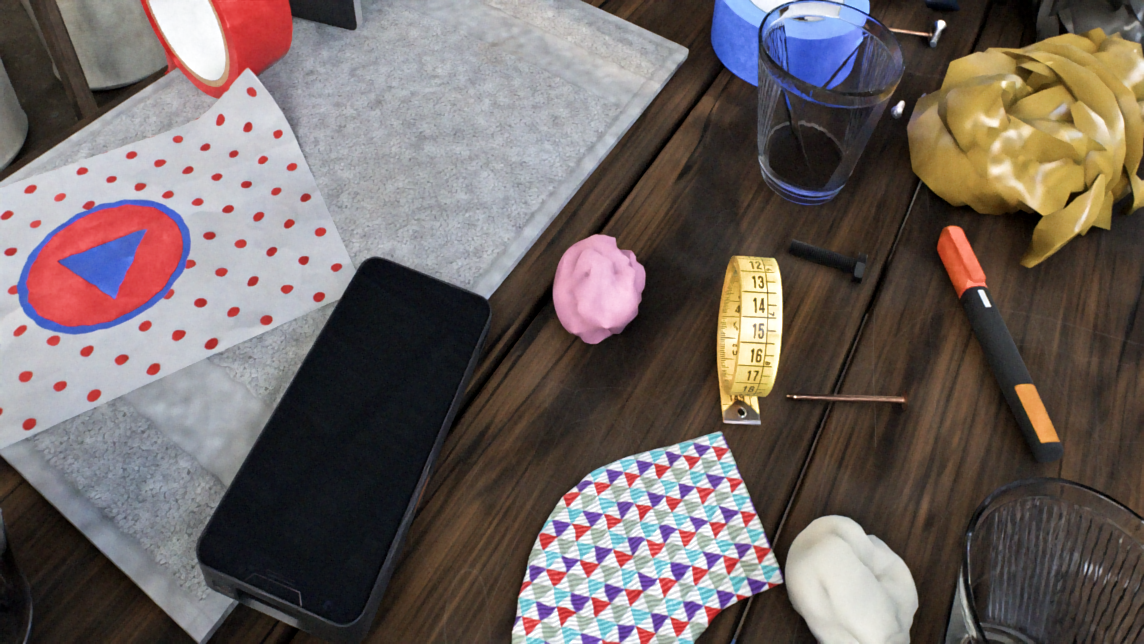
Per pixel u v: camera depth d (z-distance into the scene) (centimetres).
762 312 37.2
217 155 50.8
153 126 52.5
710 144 54.6
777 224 50.0
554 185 50.6
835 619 32.1
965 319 45.8
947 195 50.2
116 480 36.8
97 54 184.7
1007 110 48.6
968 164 48.1
